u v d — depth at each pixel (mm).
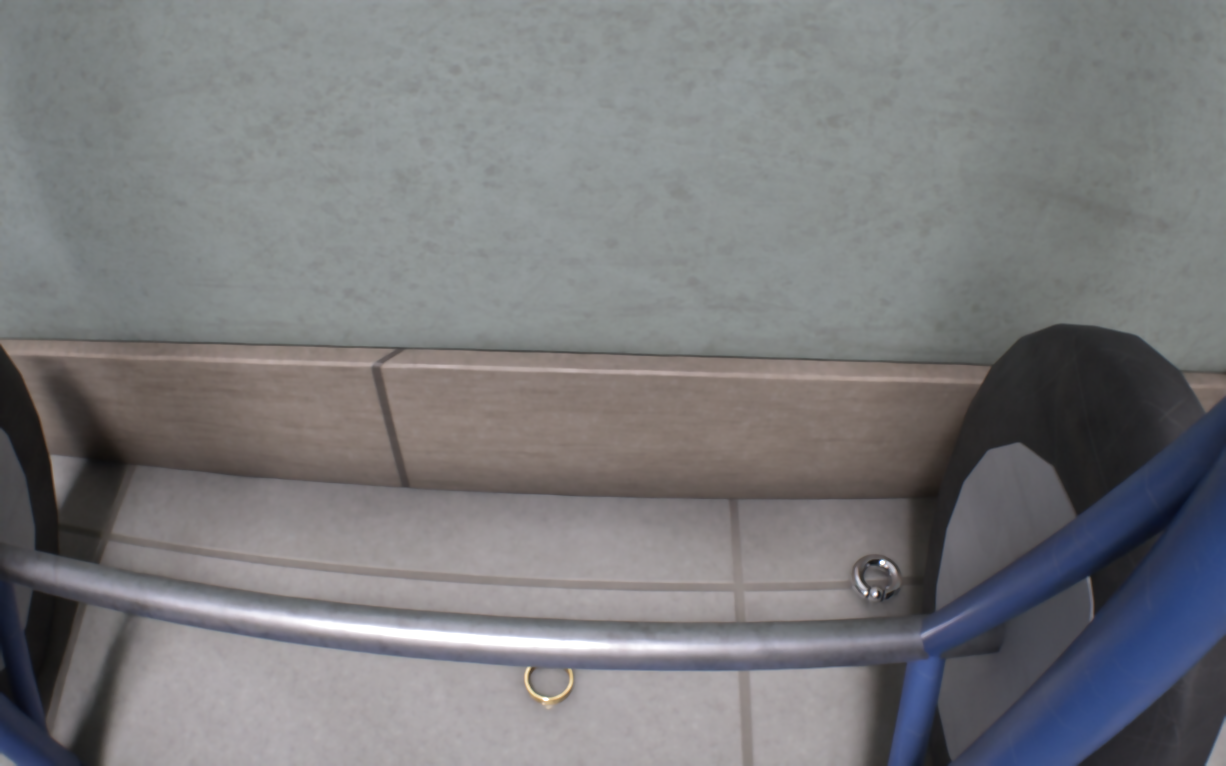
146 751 300
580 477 400
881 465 389
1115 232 299
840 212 304
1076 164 279
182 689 326
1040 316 334
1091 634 132
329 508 402
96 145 285
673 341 352
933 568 315
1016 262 314
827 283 328
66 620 342
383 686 337
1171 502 118
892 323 341
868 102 271
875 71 262
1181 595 104
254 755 308
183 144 287
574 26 258
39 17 241
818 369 352
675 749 320
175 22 251
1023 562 176
